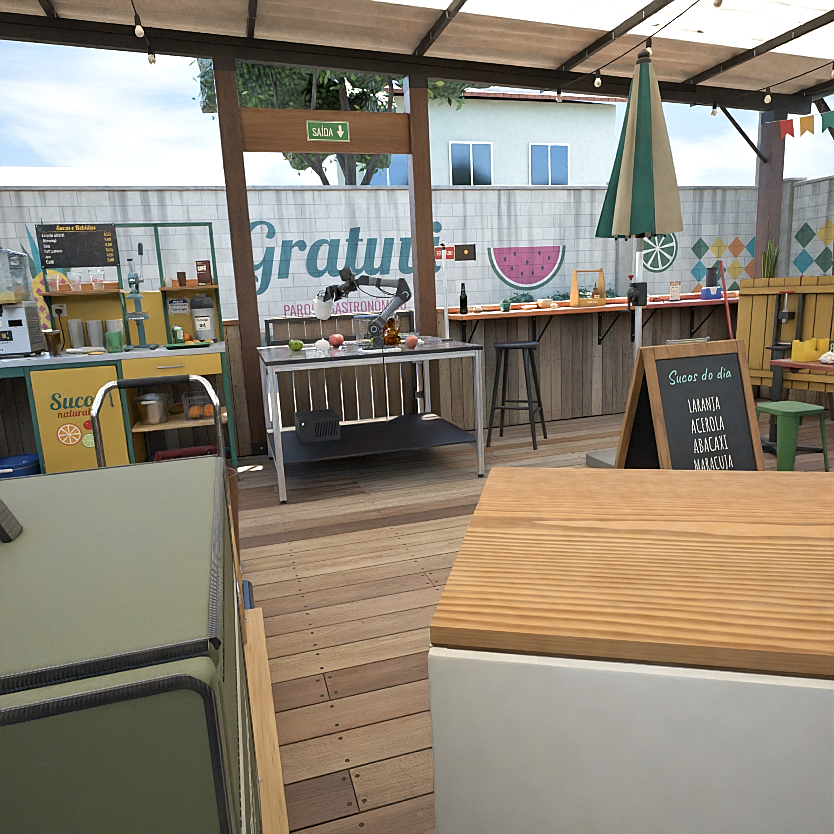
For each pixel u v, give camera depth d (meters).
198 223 4.223
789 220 11.676
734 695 0.592
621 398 5.515
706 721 0.603
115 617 0.336
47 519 0.498
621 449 2.594
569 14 4.068
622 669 0.614
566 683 0.627
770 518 0.918
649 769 0.626
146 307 4.226
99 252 4.078
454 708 0.661
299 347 3.904
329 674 1.926
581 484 1.114
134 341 4.241
